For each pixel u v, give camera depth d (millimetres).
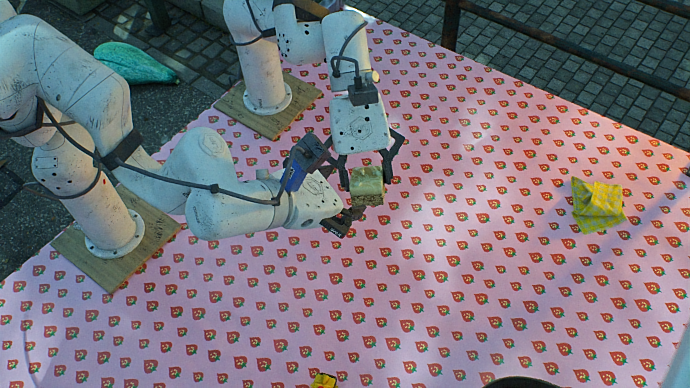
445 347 1117
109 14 3236
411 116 1472
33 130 949
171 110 2782
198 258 1253
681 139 2408
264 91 1433
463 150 1401
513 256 1227
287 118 1471
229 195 752
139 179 828
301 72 1583
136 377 1106
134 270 1233
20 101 737
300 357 1116
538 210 1292
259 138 1448
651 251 1222
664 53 2713
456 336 1129
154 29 3136
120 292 1213
